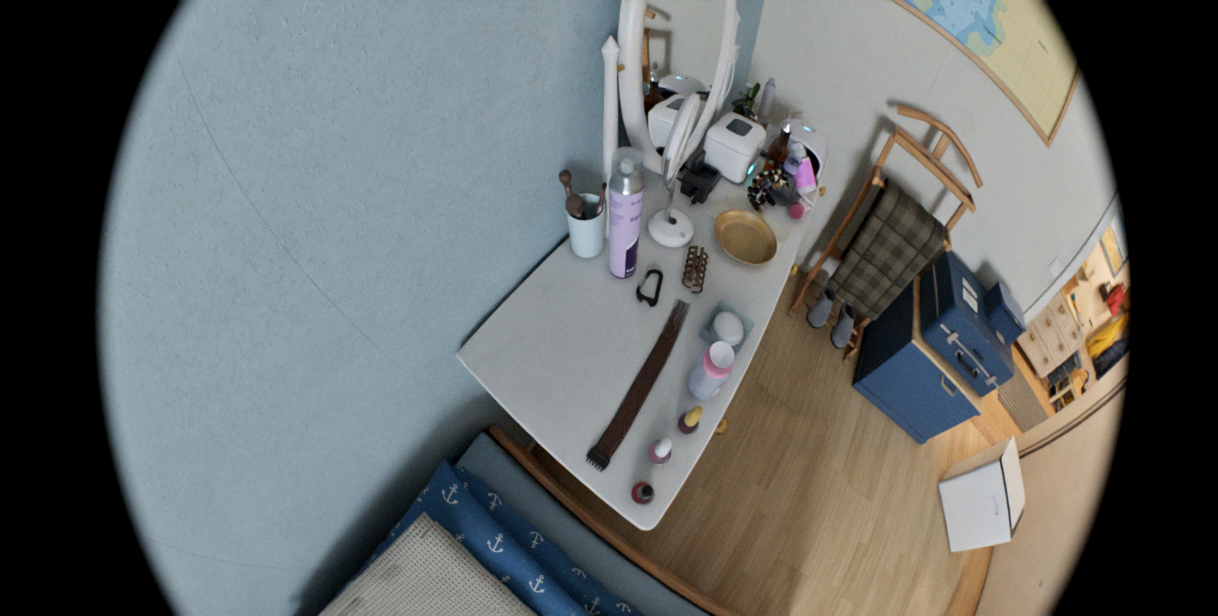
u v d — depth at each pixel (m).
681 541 1.002
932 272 0.912
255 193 0.154
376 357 0.389
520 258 0.587
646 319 0.567
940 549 0.781
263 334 0.210
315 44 0.137
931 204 0.852
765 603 0.852
